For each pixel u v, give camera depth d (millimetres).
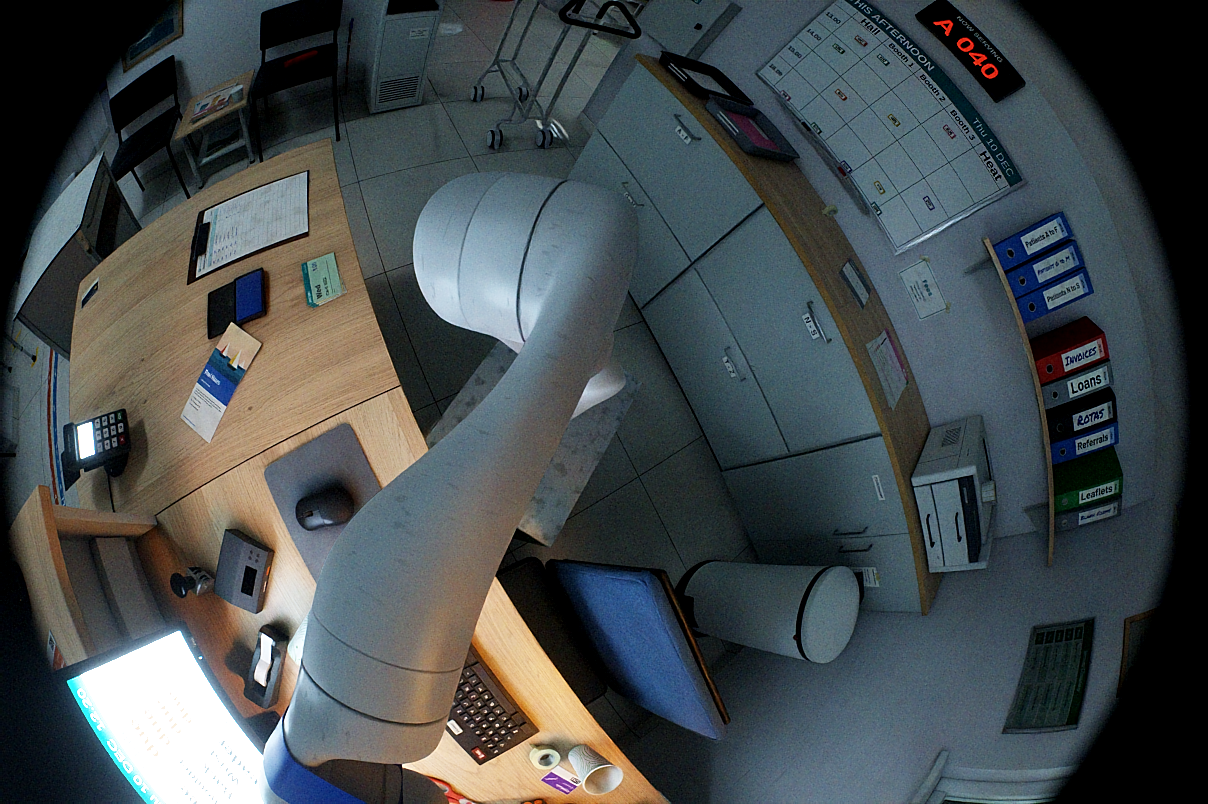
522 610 876
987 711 415
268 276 548
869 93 790
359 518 126
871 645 1074
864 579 1217
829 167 1128
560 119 1997
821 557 1388
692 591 1522
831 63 820
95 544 177
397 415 618
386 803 91
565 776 552
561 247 154
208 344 470
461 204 156
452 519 124
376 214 1398
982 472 883
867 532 1158
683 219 1314
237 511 452
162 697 129
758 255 1140
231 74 690
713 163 1090
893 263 1109
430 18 1017
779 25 856
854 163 1023
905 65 590
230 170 1066
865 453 1084
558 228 152
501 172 170
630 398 977
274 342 539
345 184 1355
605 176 1513
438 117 1643
